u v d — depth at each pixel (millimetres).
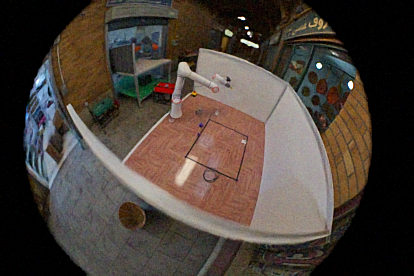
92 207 1022
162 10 1387
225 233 138
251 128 1504
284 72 1492
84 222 771
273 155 1012
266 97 1358
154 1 1079
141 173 918
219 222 150
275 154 977
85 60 978
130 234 997
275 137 1114
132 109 2473
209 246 1088
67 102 1033
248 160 1171
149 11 1164
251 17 4003
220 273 538
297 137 683
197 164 1066
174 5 1671
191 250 1025
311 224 210
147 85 2824
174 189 890
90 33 606
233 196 913
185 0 1698
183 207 160
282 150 868
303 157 535
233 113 1641
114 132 1988
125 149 1815
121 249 775
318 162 370
